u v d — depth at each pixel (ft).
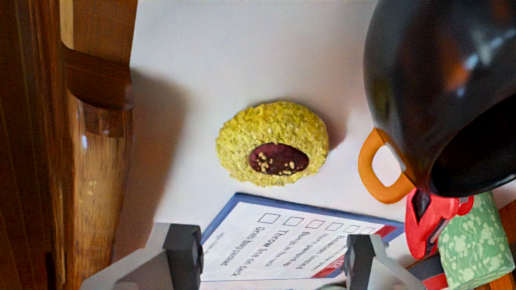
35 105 3.799
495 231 1.219
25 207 5.100
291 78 0.568
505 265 1.204
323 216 1.031
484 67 0.393
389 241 1.438
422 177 0.535
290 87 0.584
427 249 1.054
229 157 0.611
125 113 0.451
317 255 1.313
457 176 0.656
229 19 0.454
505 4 0.375
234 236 0.964
